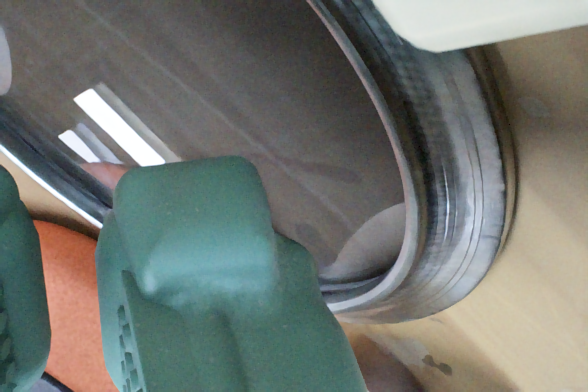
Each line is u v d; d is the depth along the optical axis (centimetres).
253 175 12.1
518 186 14.1
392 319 17.8
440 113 12.9
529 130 13.1
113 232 12.0
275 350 11.3
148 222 11.5
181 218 11.4
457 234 14.6
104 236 12.1
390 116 12.8
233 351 11.1
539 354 16.9
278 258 12.2
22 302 12.4
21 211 12.2
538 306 15.9
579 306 15.3
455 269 15.4
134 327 11.3
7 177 12.0
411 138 13.2
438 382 19.6
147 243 11.4
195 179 11.8
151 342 11.2
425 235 14.6
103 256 12.0
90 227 23.4
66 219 23.9
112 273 12.0
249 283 11.7
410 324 18.5
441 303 16.5
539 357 16.9
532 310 16.1
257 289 11.7
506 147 13.2
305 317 11.7
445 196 14.0
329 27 12.2
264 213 11.8
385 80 12.6
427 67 12.5
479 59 12.4
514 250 15.2
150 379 10.8
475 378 18.7
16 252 12.0
